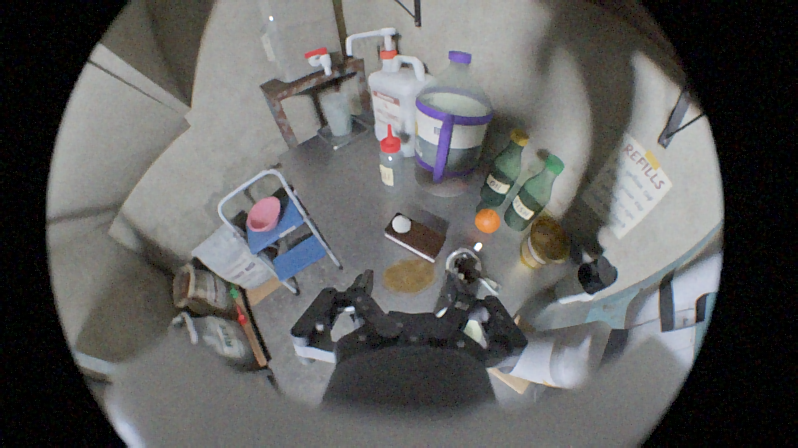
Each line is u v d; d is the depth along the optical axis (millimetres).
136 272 465
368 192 507
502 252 386
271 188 1109
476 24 231
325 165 585
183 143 537
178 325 558
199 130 570
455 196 477
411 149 534
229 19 300
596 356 81
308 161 607
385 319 98
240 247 926
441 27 295
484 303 124
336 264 1226
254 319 1081
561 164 245
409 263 396
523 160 377
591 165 223
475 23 231
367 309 109
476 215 413
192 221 802
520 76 252
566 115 221
